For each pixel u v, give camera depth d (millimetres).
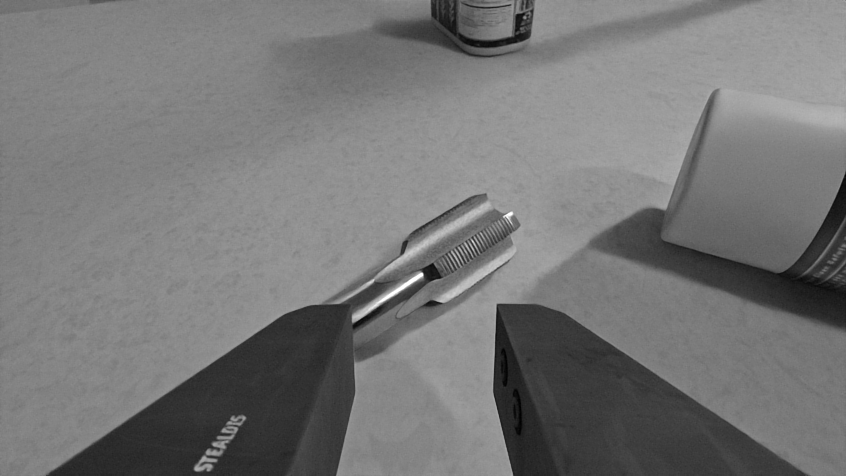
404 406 149
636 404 77
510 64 328
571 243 198
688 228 167
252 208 225
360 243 204
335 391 94
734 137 152
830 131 145
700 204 159
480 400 149
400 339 167
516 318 107
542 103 286
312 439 75
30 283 196
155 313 181
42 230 221
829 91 280
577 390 80
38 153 271
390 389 154
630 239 198
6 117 305
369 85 314
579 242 198
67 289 193
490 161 244
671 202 185
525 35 336
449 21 353
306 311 111
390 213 218
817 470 130
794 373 151
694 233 167
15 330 179
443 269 161
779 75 298
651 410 75
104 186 244
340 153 256
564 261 191
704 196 157
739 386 149
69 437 147
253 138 272
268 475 62
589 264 189
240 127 282
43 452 144
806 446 135
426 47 356
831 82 288
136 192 239
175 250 207
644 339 163
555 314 109
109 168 256
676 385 150
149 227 219
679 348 160
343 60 346
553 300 177
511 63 329
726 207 155
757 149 149
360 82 318
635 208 212
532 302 177
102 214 227
